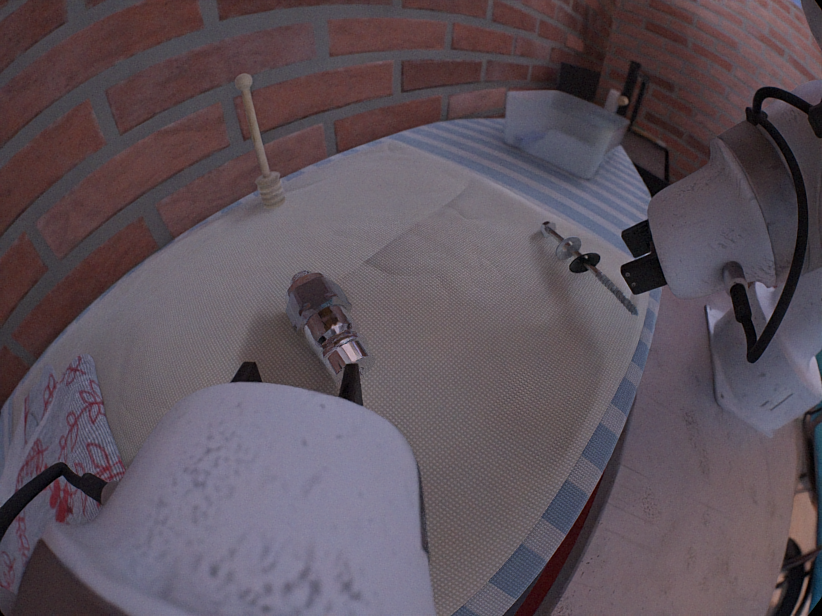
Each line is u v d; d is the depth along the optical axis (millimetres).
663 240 98
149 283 167
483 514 94
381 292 165
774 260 51
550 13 480
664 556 89
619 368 133
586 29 656
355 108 362
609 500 123
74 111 104
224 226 204
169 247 191
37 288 142
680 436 140
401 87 389
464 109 526
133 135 173
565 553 121
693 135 855
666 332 197
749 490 92
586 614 78
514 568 80
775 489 77
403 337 147
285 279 170
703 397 155
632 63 438
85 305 207
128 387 118
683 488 115
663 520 105
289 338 145
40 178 105
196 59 173
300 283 131
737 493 96
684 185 92
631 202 257
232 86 224
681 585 69
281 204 218
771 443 108
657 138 971
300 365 135
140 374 124
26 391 93
